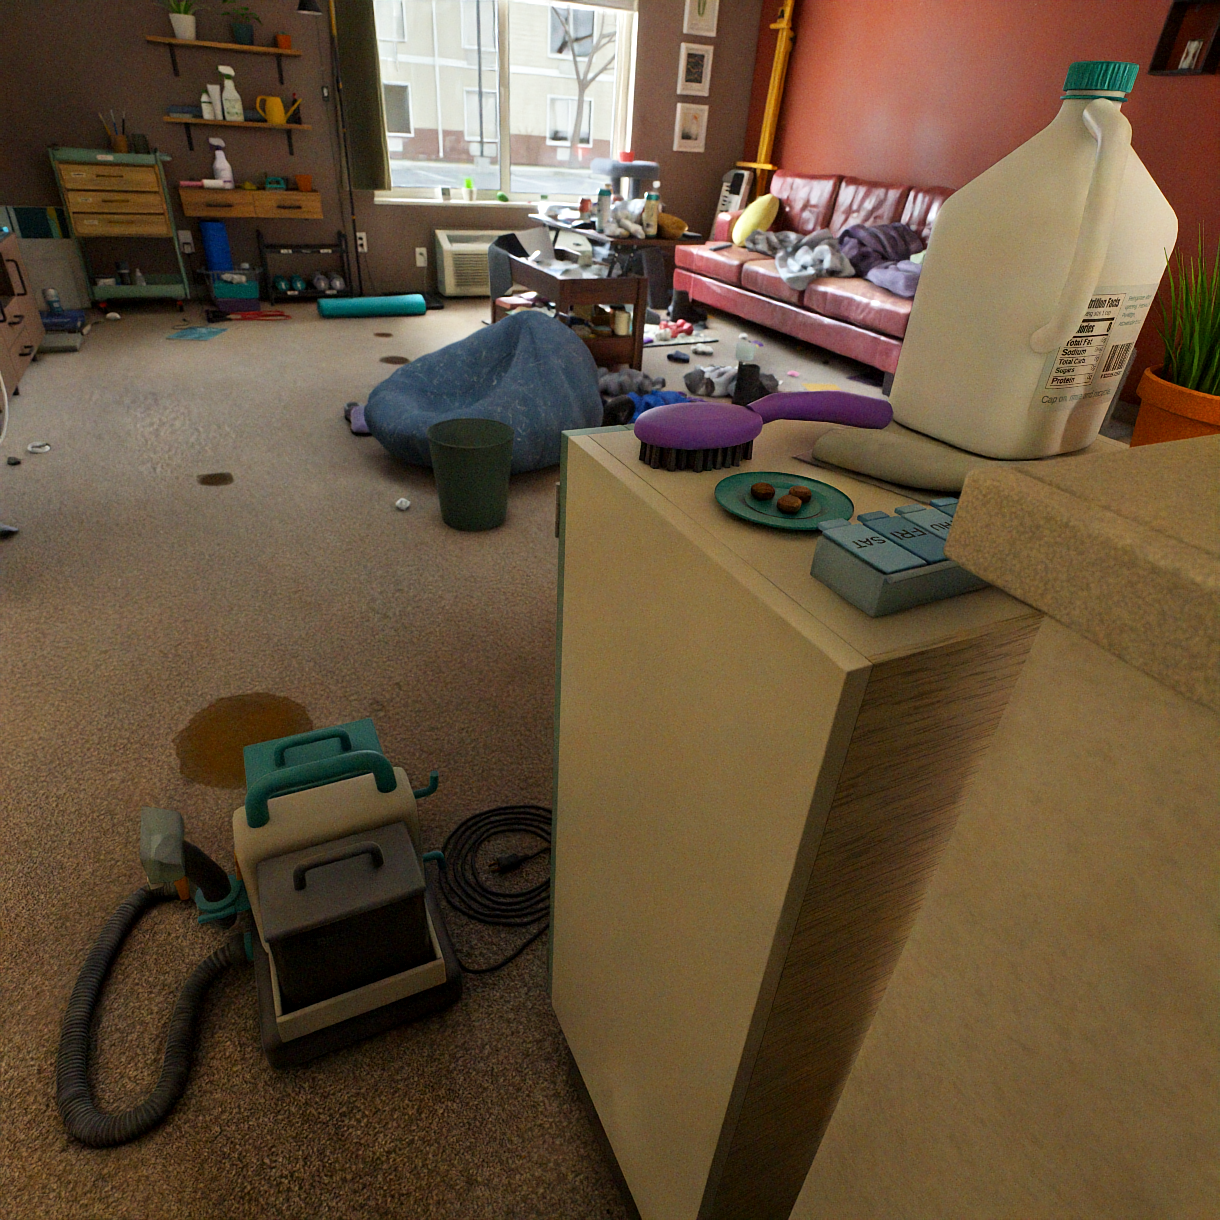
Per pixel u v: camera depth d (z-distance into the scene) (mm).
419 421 2453
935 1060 405
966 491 298
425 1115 934
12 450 2599
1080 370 575
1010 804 331
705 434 531
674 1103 660
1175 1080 286
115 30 4032
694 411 557
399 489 2508
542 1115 941
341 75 4493
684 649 489
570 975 894
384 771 993
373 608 1891
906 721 395
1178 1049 283
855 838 436
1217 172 3152
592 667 643
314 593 1935
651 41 5146
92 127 4183
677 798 540
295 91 4477
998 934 350
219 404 3123
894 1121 448
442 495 2241
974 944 365
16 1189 847
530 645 1795
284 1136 906
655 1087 697
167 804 1325
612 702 617
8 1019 1002
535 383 2480
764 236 4678
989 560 294
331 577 2006
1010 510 282
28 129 4080
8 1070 950
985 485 290
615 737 626
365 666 1690
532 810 1361
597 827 708
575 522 617
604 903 731
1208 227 3215
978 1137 387
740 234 4867
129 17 4030
